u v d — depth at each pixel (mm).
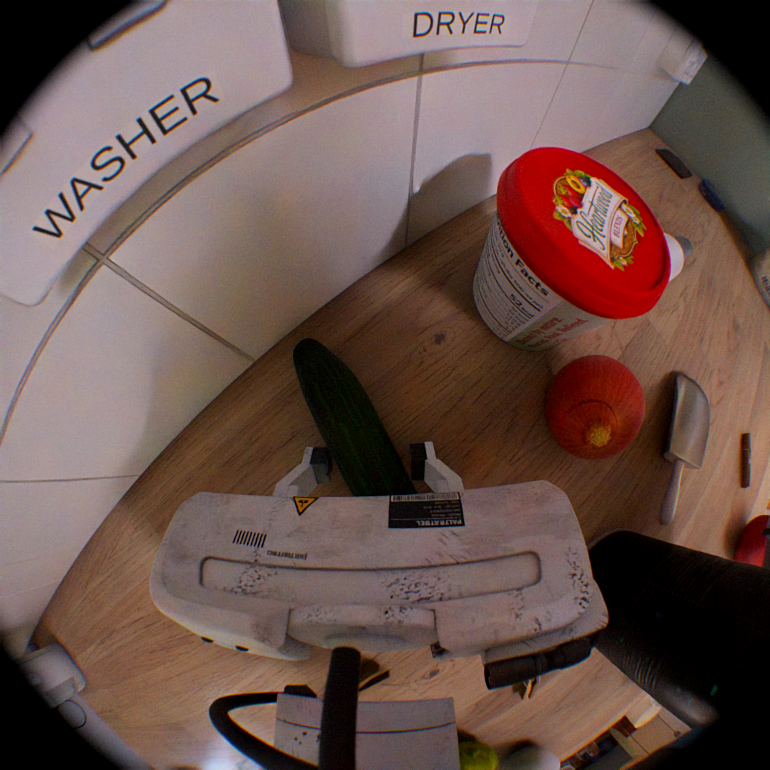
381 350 219
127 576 181
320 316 223
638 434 210
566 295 124
